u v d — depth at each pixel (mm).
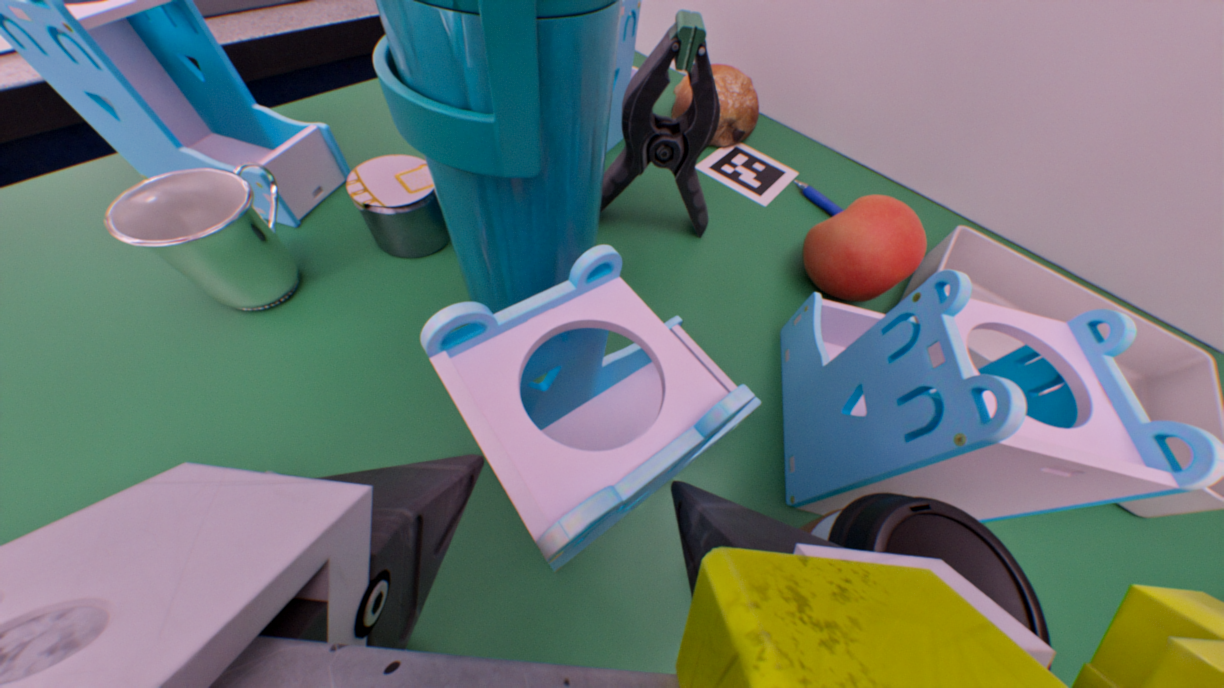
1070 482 131
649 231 343
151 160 276
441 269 291
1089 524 243
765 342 291
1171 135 299
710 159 419
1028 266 316
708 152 427
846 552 52
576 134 124
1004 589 116
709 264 330
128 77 269
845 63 407
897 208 267
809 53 422
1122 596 221
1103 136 322
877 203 272
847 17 384
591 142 133
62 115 354
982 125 367
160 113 292
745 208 379
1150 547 239
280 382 230
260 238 226
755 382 271
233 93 288
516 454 105
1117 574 228
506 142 111
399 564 59
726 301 309
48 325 231
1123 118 310
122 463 197
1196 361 283
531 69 97
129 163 313
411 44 100
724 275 325
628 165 288
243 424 215
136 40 267
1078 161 340
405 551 62
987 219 407
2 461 190
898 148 421
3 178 370
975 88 355
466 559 193
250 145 326
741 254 341
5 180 372
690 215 325
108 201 289
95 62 216
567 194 141
